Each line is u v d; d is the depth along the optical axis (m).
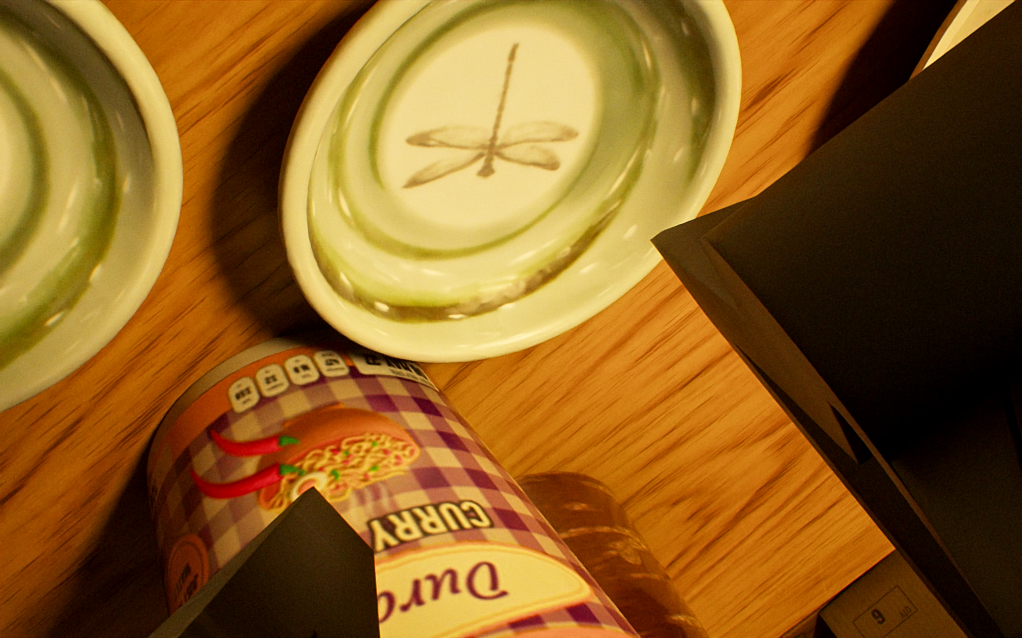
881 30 0.289
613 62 0.248
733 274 0.053
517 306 0.270
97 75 0.195
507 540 0.227
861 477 0.091
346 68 0.205
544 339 0.270
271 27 0.221
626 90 0.254
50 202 0.213
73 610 0.297
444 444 0.248
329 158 0.229
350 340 0.272
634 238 0.270
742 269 0.050
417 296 0.260
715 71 0.245
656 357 0.332
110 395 0.260
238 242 0.248
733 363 0.349
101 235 0.216
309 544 0.125
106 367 0.254
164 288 0.248
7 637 0.293
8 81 0.197
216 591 0.110
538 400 0.322
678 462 0.369
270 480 0.237
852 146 0.051
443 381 0.301
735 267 0.051
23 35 0.191
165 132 0.198
